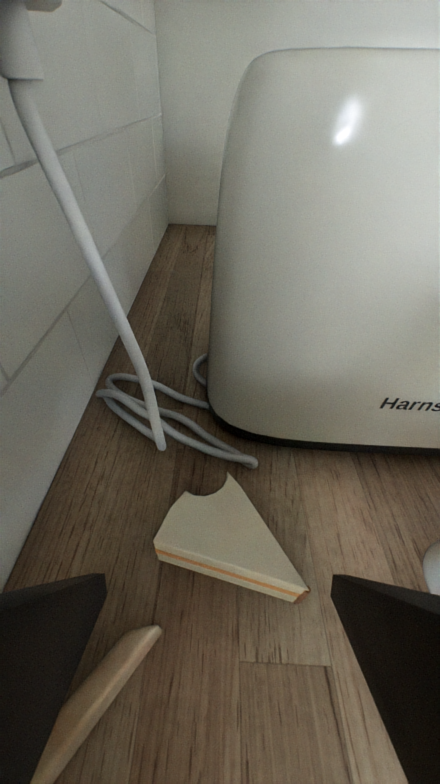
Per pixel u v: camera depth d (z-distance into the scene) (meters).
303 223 0.118
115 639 0.142
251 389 0.183
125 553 0.168
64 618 0.091
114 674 0.122
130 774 0.115
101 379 0.267
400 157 0.101
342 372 0.162
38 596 0.080
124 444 0.219
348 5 0.398
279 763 0.118
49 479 0.193
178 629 0.146
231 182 0.129
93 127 0.235
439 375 0.160
